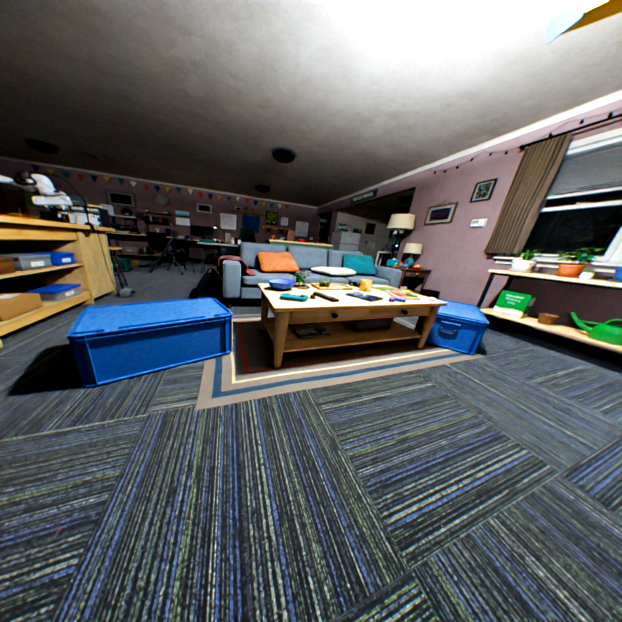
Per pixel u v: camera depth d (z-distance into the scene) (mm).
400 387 1010
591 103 1570
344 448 676
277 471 591
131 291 2133
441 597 395
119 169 4228
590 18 814
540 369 1299
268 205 5950
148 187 4920
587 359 1501
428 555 449
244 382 952
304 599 380
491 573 430
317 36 1249
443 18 1102
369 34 1214
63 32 1357
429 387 1029
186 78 1663
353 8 1090
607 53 1211
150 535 445
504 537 488
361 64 1412
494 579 422
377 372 1118
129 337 876
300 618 360
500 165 2126
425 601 388
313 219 6539
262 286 1366
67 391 817
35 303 1277
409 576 417
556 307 1757
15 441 614
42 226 1304
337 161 2993
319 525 483
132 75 1678
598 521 535
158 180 4831
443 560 443
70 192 4510
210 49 1392
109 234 4925
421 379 1090
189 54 1443
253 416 771
